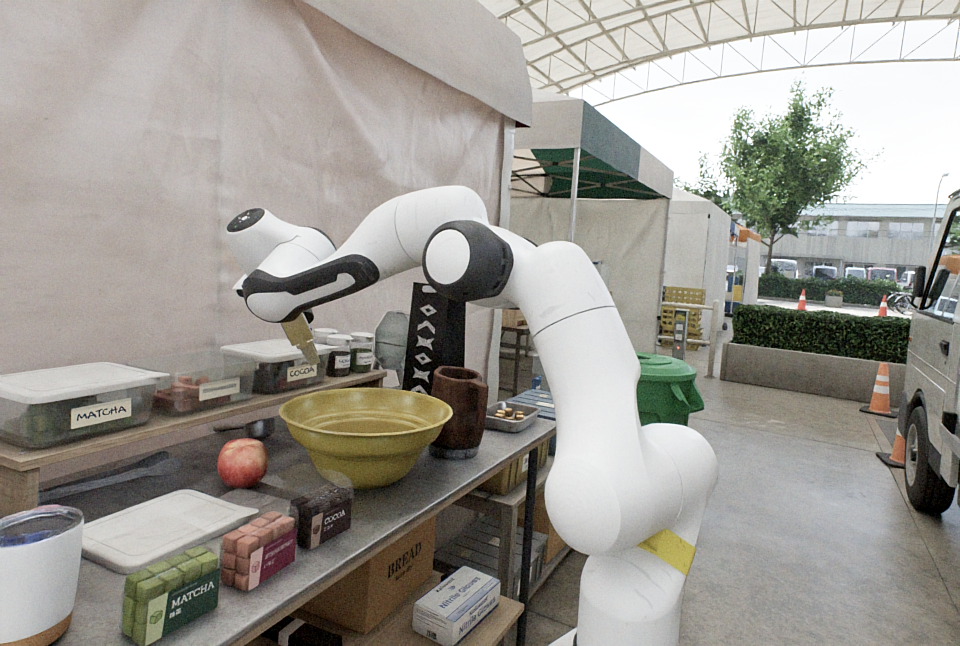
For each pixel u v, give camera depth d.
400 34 1.857
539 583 2.124
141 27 1.234
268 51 1.493
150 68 1.238
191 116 1.327
